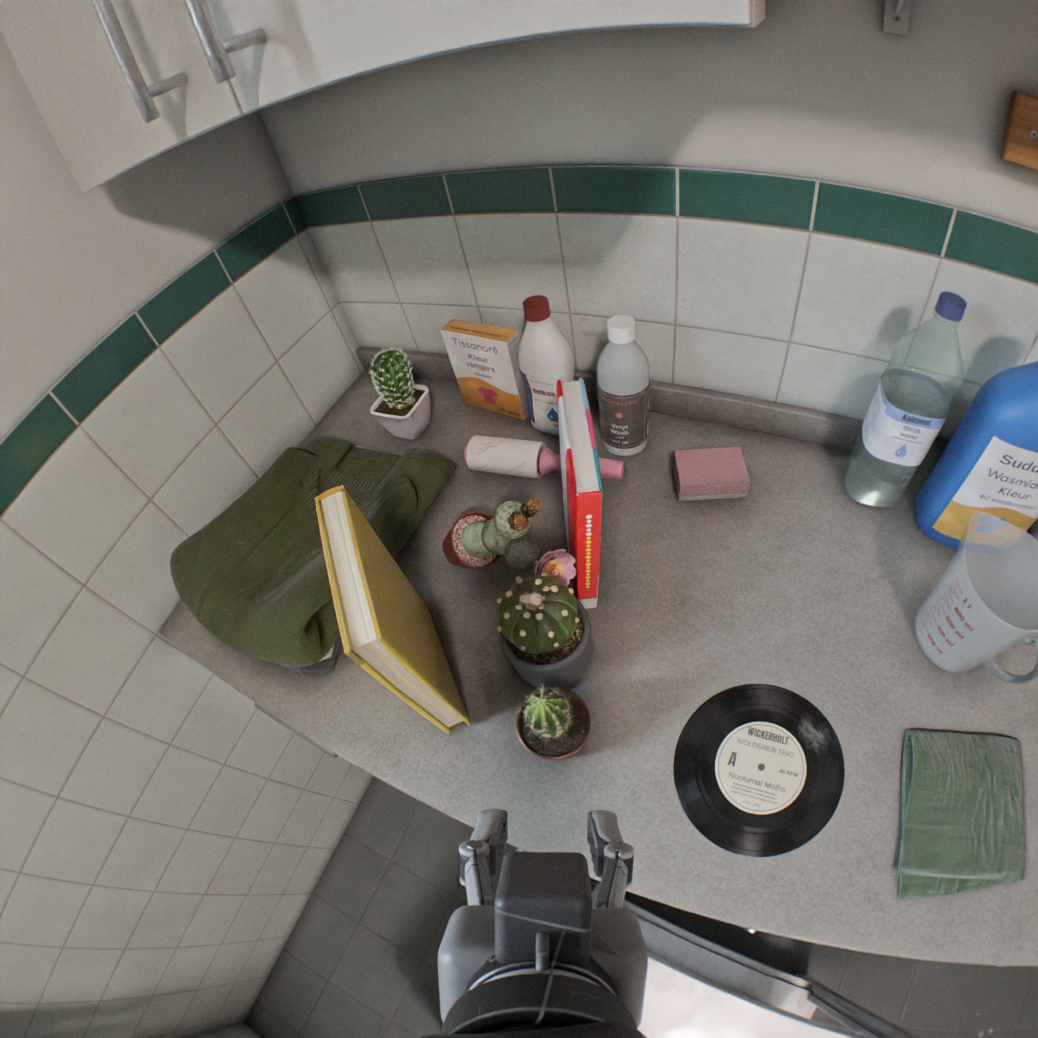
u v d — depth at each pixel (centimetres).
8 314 38.4
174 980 66.6
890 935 29.1
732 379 65.7
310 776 104.6
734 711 46.3
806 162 41.0
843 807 38.0
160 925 65.1
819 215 44.0
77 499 50.9
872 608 49.5
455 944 10.1
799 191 43.1
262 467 78.7
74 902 49.2
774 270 51.3
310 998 91.4
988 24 21.3
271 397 77.1
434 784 47.2
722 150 44.0
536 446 67.4
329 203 68.3
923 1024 60.1
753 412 66.4
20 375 41.6
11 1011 32.4
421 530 68.3
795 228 46.4
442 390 87.1
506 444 68.6
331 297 83.3
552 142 50.7
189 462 65.7
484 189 58.1
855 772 39.7
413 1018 87.4
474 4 17.7
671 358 67.5
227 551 62.1
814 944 83.3
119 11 20.6
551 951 9.3
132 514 58.7
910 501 56.6
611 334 57.0
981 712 39.0
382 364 69.5
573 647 46.5
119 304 50.9
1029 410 35.0
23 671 45.5
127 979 56.0
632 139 47.0
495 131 51.9
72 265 43.7
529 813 44.0
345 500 41.3
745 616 52.5
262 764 89.6
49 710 48.9
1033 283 35.7
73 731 52.3
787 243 48.1
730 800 41.1
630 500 65.3
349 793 120.9
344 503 41.1
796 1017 34.6
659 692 49.3
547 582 45.1
